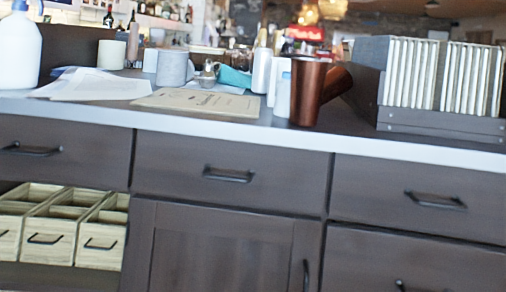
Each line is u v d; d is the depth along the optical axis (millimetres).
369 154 545
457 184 551
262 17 7758
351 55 946
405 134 603
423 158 540
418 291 555
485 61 620
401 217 556
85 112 570
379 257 558
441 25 9241
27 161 590
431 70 627
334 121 653
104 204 732
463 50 622
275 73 735
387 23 9320
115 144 581
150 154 578
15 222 661
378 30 9334
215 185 572
